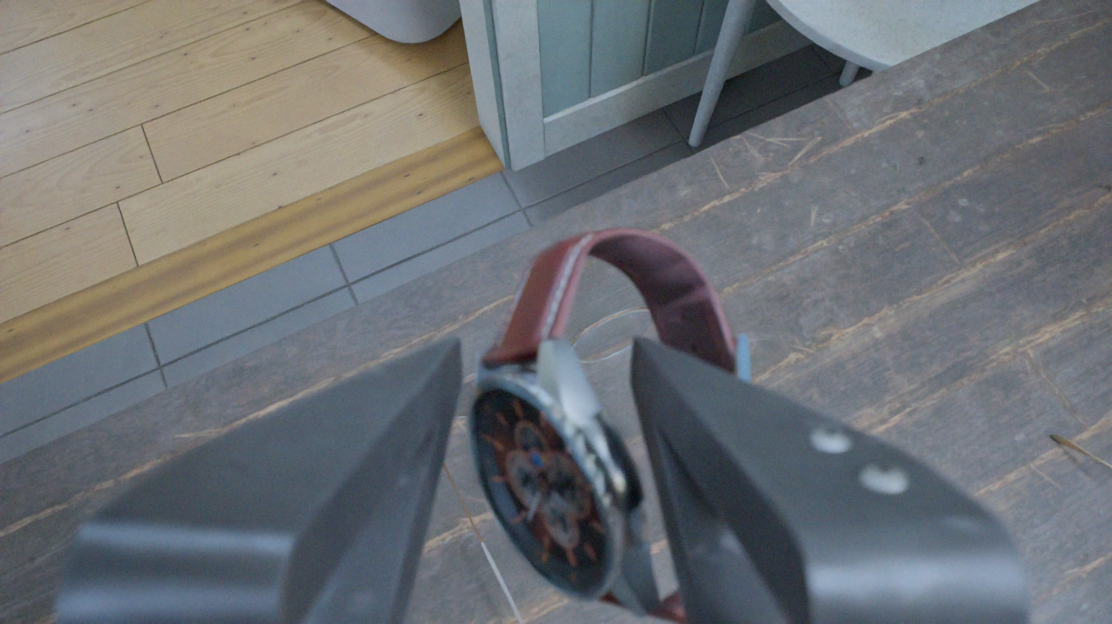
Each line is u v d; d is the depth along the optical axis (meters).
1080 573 0.384
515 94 1.188
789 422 0.099
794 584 0.074
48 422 1.192
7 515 0.405
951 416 0.416
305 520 0.075
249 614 0.070
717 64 1.178
